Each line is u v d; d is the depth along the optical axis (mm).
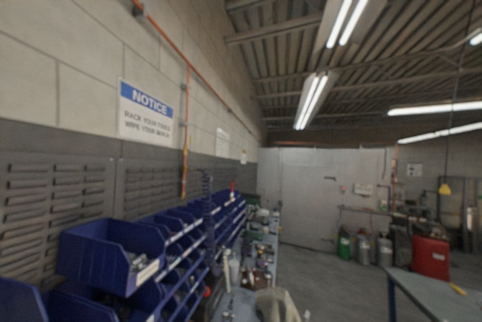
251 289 1530
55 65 540
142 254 620
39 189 507
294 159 4274
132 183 782
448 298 1583
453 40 2313
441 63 2775
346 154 3923
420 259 3216
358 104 4243
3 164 452
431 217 5400
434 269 3108
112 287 478
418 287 1660
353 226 3868
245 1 1720
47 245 533
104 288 487
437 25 2106
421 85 3354
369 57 2543
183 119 1158
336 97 3865
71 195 567
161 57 942
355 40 1314
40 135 512
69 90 569
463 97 3907
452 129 3839
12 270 481
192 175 1269
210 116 1567
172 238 773
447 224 5309
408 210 5278
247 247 2170
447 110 2728
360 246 3673
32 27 503
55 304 532
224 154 1980
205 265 1155
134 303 625
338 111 4764
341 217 3940
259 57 2569
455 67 2853
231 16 1967
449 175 5301
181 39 1106
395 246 3687
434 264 3107
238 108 2466
